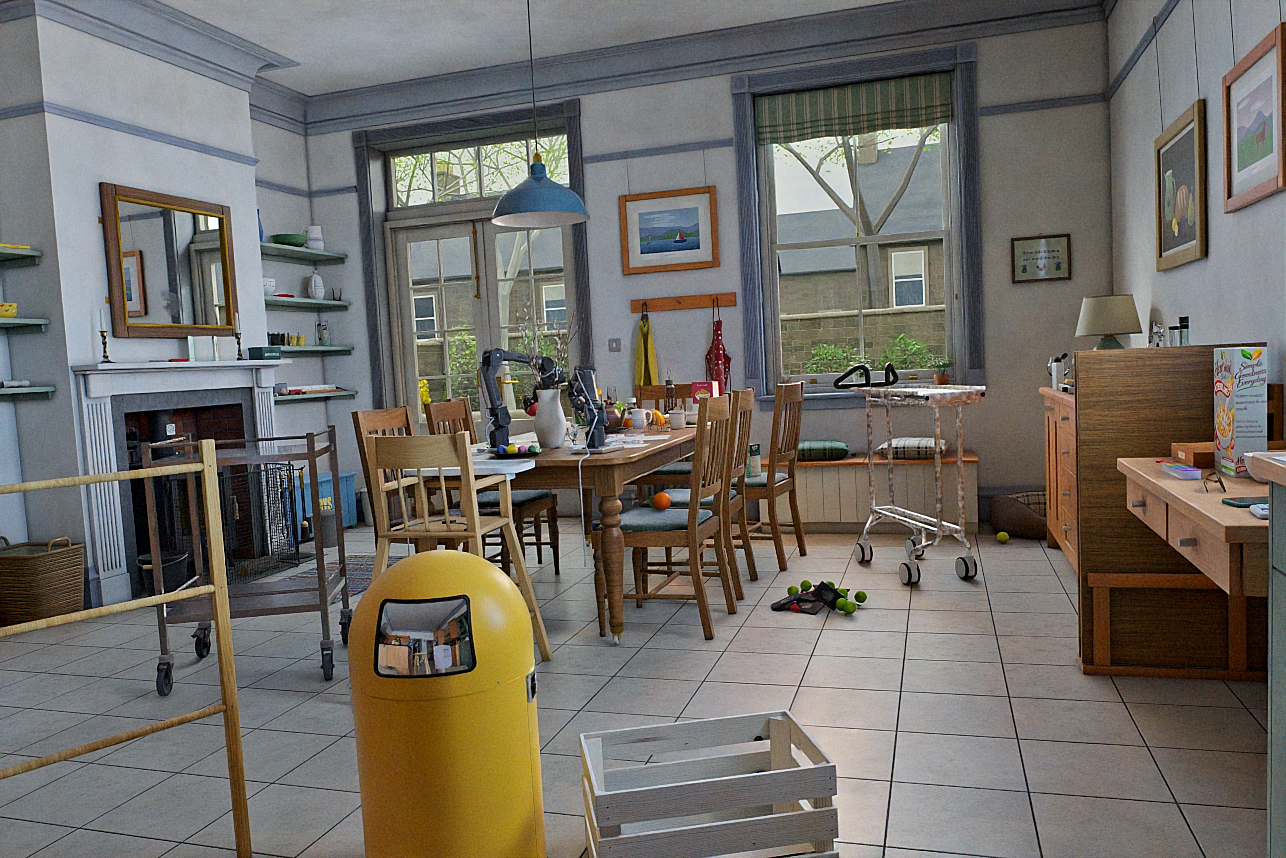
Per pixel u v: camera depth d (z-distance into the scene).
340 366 7.220
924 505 5.572
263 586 3.823
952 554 5.018
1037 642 3.470
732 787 1.881
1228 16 3.262
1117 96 5.242
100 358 4.855
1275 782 1.609
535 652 3.684
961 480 4.299
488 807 1.835
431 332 7.174
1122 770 2.403
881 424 6.044
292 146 6.988
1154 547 3.031
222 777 2.657
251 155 5.986
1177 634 3.033
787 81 6.008
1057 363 4.618
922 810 2.256
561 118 6.510
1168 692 2.910
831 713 2.898
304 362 7.058
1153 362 2.985
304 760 2.747
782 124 6.117
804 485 5.775
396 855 1.828
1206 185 3.602
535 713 1.970
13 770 1.825
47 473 4.778
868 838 2.140
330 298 7.193
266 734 2.966
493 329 7.009
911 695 3.011
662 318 6.418
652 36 5.962
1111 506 3.059
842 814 2.258
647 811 1.854
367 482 4.162
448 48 5.978
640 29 5.824
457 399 5.575
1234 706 2.770
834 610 4.055
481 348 7.052
